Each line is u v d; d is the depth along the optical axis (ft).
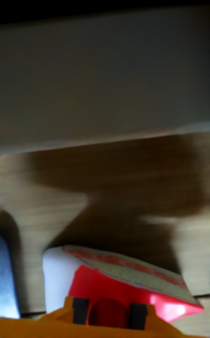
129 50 0.381
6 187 1.030
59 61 0.384
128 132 0.390
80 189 1.026
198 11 0.376
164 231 1.032
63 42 0.382
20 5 0.415
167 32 0.379
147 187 1.022
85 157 1.018
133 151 1.013
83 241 1.040
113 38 0.380
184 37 0.379
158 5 0.378
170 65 0.382
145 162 1.016
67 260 0.892
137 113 0.387
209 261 1.037
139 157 1.015
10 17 0.452
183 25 0.378
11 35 0.382
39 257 1.047
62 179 1.025
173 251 1.037
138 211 1.028
